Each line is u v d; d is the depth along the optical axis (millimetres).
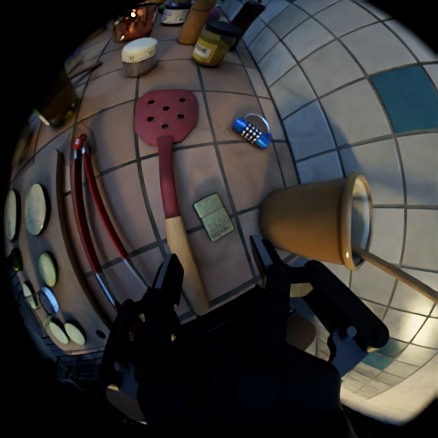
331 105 151
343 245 109
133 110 108
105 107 78
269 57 168
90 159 83
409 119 68
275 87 209
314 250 148
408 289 127
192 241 176
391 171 124
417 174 91
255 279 234
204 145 176
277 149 244
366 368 199
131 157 123
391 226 147
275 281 67
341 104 138
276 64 171
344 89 119
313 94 163
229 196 202
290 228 165
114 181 115
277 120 242
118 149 110
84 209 88
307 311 396
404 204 122
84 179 86
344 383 290
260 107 220
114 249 119
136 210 135
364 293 211
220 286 200
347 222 103
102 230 109
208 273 189
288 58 144
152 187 144
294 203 162
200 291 162
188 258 148
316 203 136
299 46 110
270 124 233
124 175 122
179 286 92
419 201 99
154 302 58
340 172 196
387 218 150
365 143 141
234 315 253
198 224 180
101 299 101
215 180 188
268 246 100
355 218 180
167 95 123
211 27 58
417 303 107
